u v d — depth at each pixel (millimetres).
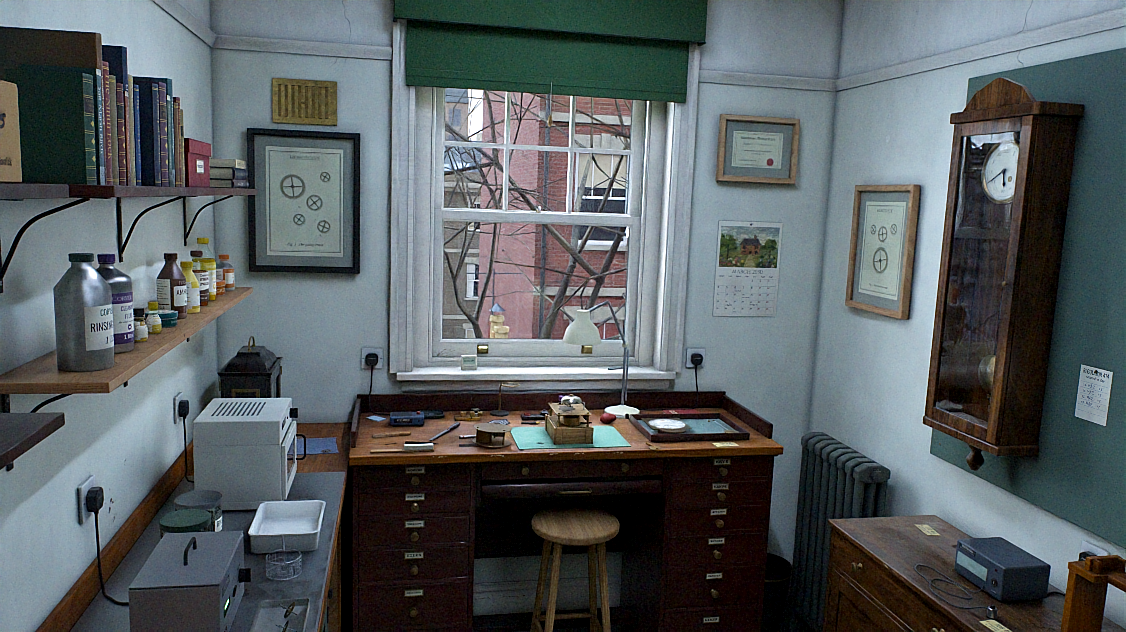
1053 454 2388
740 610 3260
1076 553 2326
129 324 1694
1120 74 2175
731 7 3481
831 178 3664
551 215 3585
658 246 3676
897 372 3169
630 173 3689
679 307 3605
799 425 3833
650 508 3313
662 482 3115
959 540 2414
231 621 1777
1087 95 2280
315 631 1784
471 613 3038
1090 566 1958
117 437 2095
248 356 2993
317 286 3315
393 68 3223
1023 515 2525
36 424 1174
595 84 3378
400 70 3240
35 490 1614
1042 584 2263
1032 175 2307
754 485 3190
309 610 1872
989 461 2646
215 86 3133
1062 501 2353
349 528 3436
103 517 1997
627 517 3636
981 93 2501
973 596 2288
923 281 3018
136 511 2221
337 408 3402
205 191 2065
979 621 2144
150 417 2380
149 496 2332
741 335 3709
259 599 1913
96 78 1411
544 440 3084
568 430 3043
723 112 3541
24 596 1568
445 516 2964
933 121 2969
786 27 3541
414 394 3415
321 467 2845
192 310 2235
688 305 3638
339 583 2852
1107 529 2203
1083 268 2290
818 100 3618
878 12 3314
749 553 3230
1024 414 2419
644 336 3725
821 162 3663
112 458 2059
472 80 3283
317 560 2127
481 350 3577
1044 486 2420
